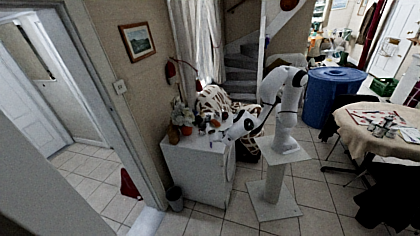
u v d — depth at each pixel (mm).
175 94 1833
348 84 2079
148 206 1854
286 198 1718
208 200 1715
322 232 1436
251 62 3192
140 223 1704
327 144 2299
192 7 1712
